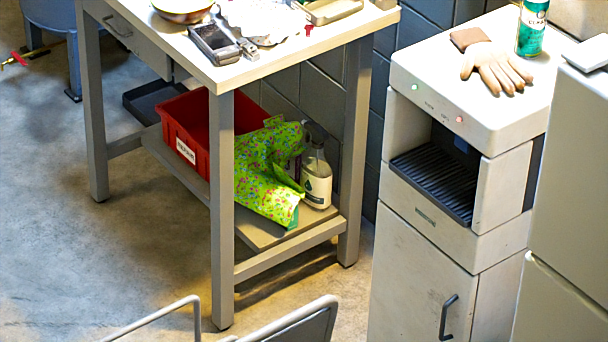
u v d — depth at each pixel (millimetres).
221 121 3342
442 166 3134
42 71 4768
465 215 2997
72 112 4580
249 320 3818
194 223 4140
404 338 3384
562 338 2470
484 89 2904
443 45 3036
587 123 2216
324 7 3445
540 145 2940
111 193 4249
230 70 3228
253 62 3255
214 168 3448
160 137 4153
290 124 3865
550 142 2308
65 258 4012
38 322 3805
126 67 4792
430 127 3194
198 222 4144
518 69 2925
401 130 3132
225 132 3370
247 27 3348
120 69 4782
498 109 2848
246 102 4107
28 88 4687
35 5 4491
